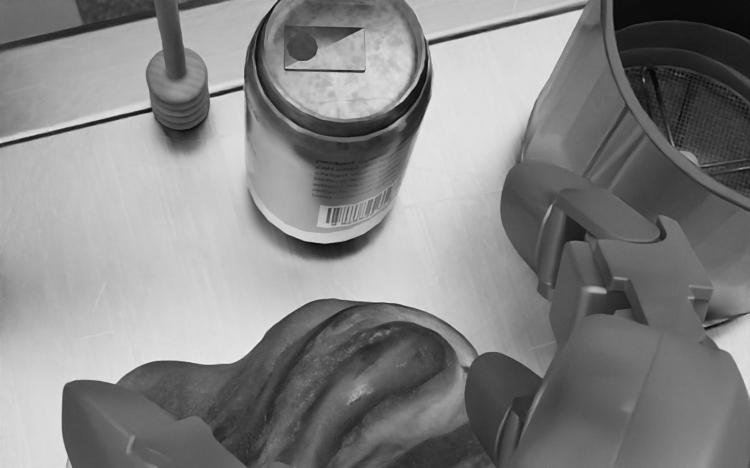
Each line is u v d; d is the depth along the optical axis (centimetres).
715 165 43.6
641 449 21.0
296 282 43.3
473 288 43.7
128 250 43.2
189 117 43.8
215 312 42.8
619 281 26.3
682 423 21.5
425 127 45.3
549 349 43.3
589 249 28.2
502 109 45.8
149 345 42.3
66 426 26.6
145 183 43.9
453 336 40.5
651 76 44.5
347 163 35.6
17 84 44.6
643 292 25.8
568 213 29.6
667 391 22.2
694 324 24.8
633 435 21.2
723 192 31.9
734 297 38.7
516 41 46.6
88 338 42.2
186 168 44.2
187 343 42.4
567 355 23.3
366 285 43.5
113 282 42.8
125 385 39.3
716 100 46.6
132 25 45.6
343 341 39.0
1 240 42.9
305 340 39.4
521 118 45.7
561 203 29.9
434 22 46.6
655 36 44.9
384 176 37.8
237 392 38.0
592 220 28.8
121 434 24.3
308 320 40.8
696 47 45.5
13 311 42.2
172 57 40.6
